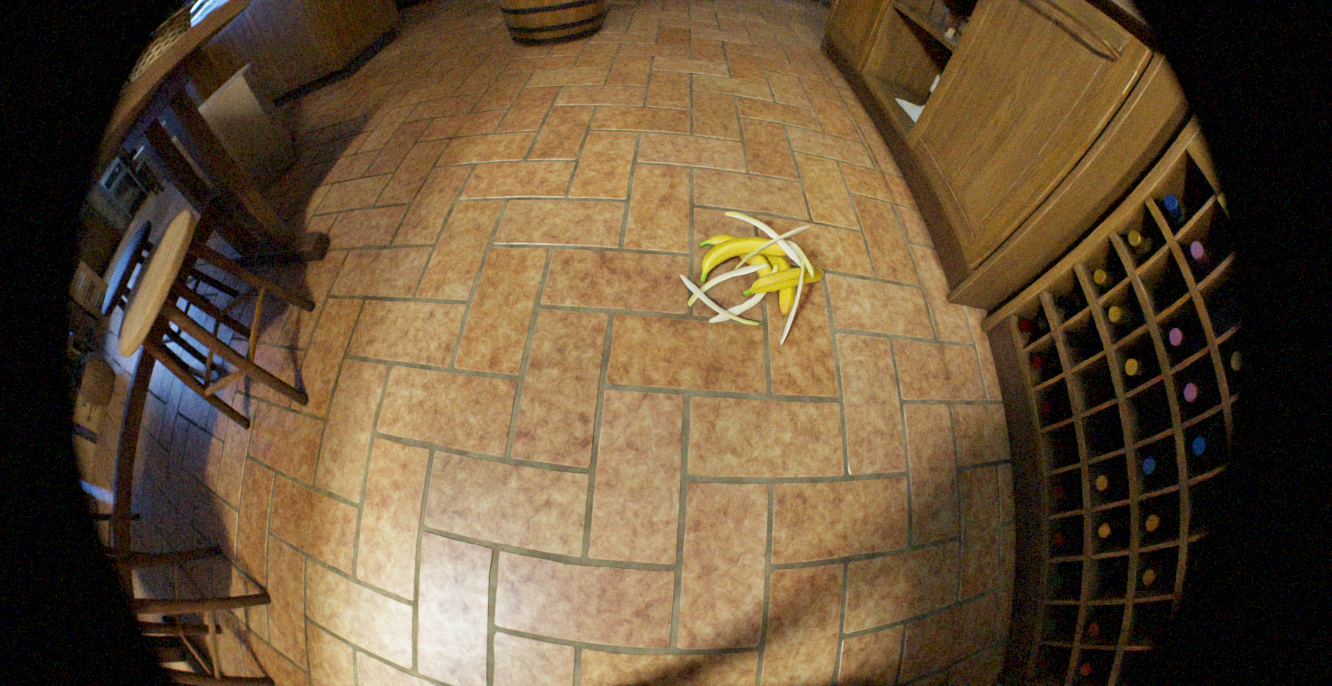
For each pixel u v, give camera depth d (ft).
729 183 2.977
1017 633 1.312
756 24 5.114
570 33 4.150
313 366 2.130
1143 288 0.868
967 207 2.230
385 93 3.896
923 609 1.608
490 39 4.557
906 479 1.999
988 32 1.416
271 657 1.076
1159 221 0.638
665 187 2.916
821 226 2.834
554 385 2.188
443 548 1.734
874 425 2.146
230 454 1.721
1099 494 1.136
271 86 3.744
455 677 1.388
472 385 2.159
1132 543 0.652
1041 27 0.894
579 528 1.853
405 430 2.006
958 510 1.890
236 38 2.265
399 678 1.311
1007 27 1.202
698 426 2.121
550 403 2.140
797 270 2.309
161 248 0.828
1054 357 1.817
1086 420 1.365
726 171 3.054
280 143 2.883
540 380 2.196
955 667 1.365
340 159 3.205
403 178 2.972
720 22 4.989
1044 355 2.019
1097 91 0.693
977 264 2.184
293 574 1.463
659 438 2.085
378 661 1.335
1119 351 1.136
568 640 1.580
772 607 1.685
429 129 3.335
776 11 5.771
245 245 2.268
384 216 2.756
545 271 2.531
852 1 3.319
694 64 4.022
